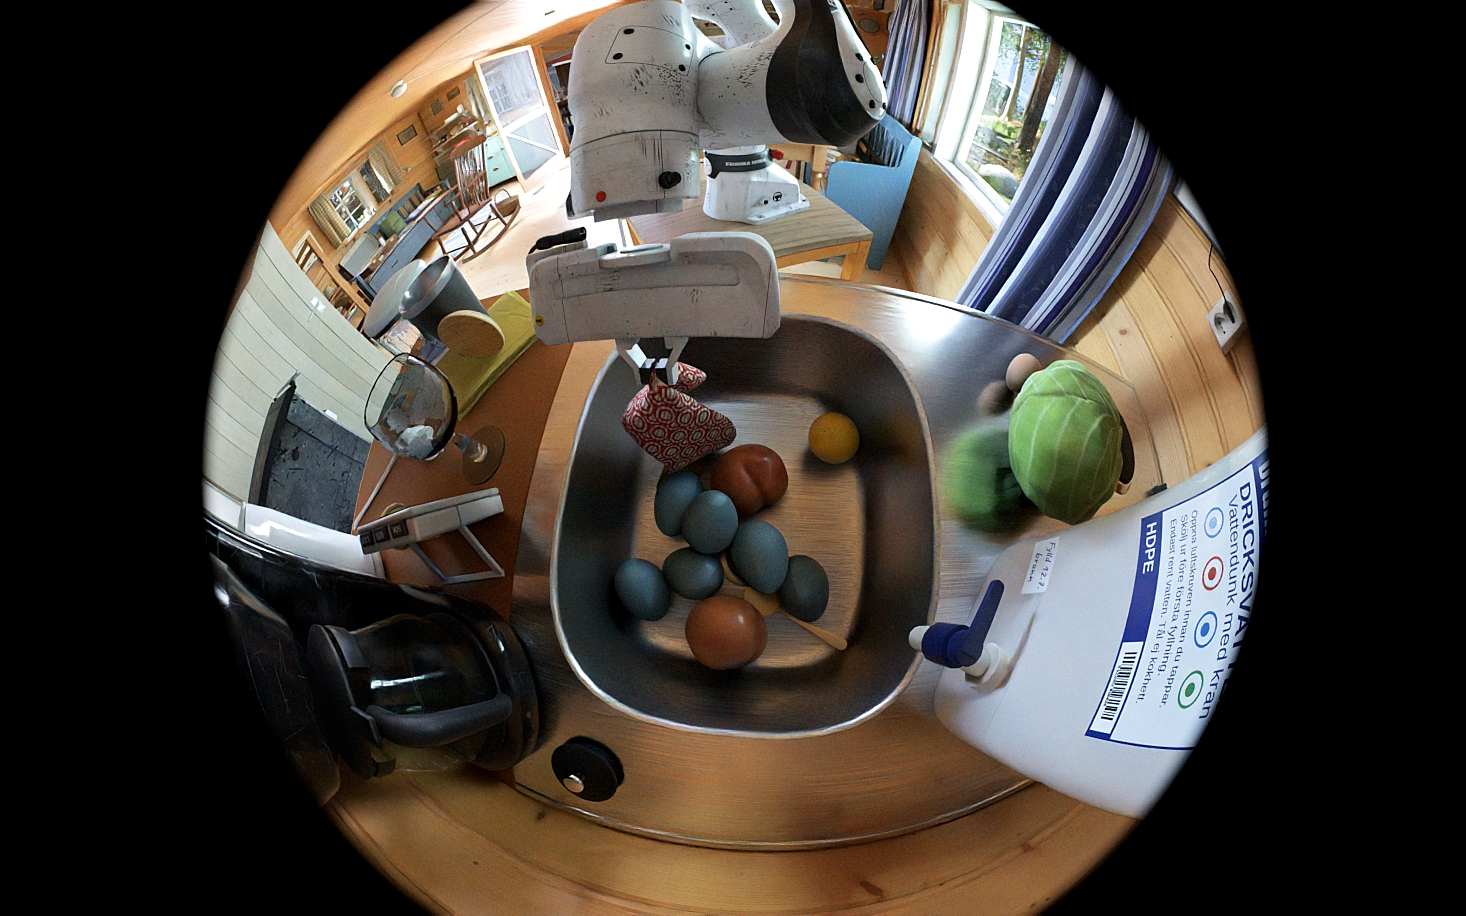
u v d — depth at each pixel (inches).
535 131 75.81
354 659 2.98
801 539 15.87
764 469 13.96
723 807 7.19
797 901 3.60
